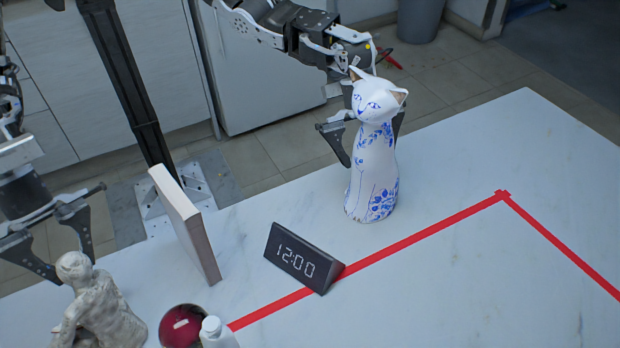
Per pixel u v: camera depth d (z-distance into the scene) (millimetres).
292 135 2152
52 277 566
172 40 1696
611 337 665
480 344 663
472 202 856
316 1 1838
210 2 801
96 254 1697
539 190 872
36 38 1464
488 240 793
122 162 2023
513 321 686
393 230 814
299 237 725
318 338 676
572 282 730
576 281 731
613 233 796
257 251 790
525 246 782
